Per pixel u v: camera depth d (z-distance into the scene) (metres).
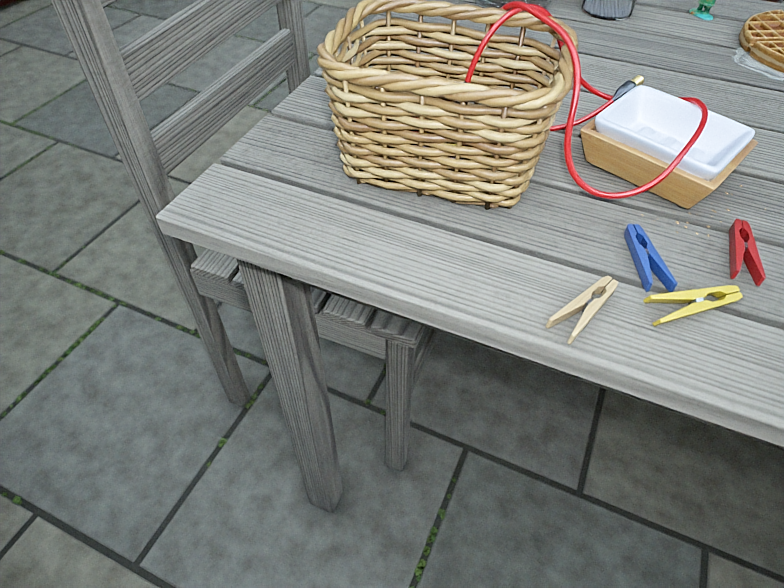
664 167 0.450
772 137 0.547
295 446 0.824
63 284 1.381
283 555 0.960
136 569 0.945
